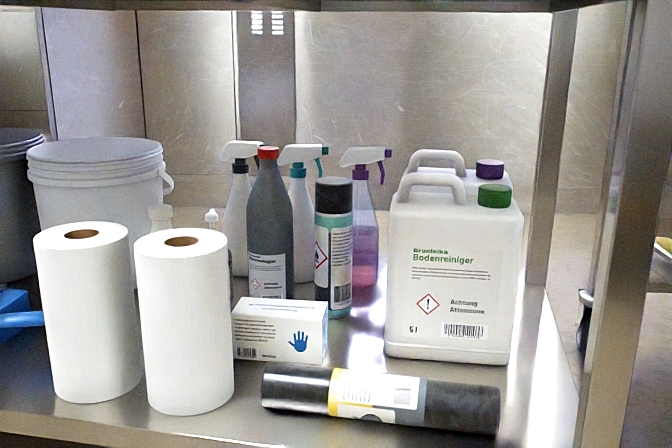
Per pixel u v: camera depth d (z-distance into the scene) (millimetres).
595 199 2444
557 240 2140
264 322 932
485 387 779
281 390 802
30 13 4045
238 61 2260
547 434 786
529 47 2229
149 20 2223
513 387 889
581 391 692
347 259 1068
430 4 1147
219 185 2452
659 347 1422
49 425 816
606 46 2224
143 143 1301
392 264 919
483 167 1085
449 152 1099
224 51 2251
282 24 2220
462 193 921
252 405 840
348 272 1078
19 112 4239
